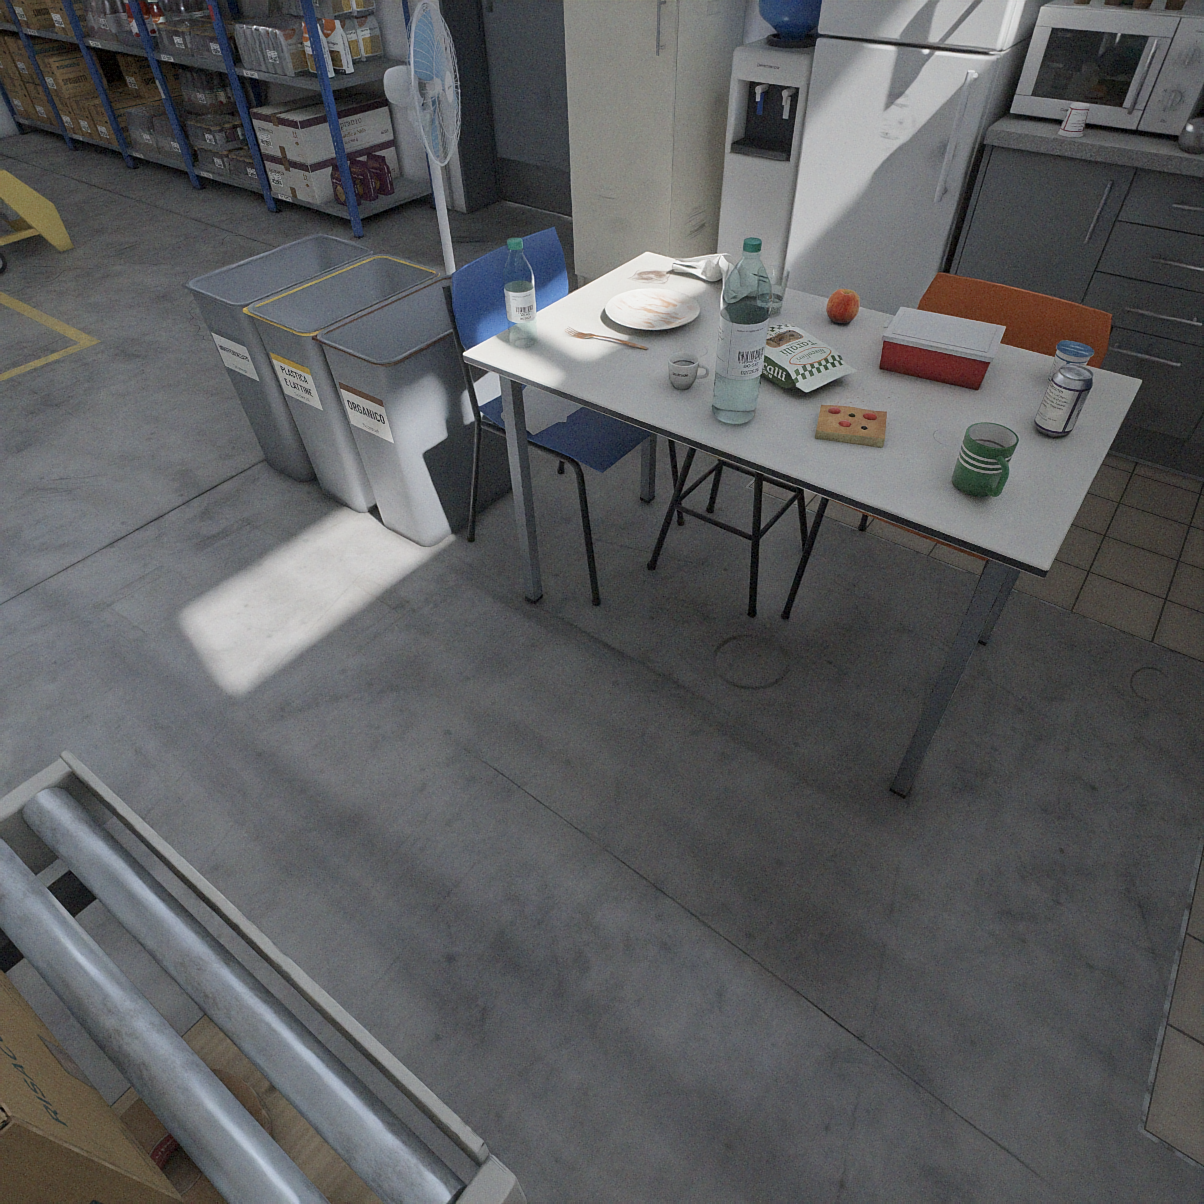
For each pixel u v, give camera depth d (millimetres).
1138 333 2387
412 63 2178
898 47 2318
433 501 2272
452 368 2094
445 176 4420
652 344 1699
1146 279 2298
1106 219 2273
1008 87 2408
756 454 1394
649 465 2414
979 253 2519
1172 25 2041
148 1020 702
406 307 2215
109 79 5797
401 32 4040
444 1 3807
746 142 3034
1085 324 1679
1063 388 1358
